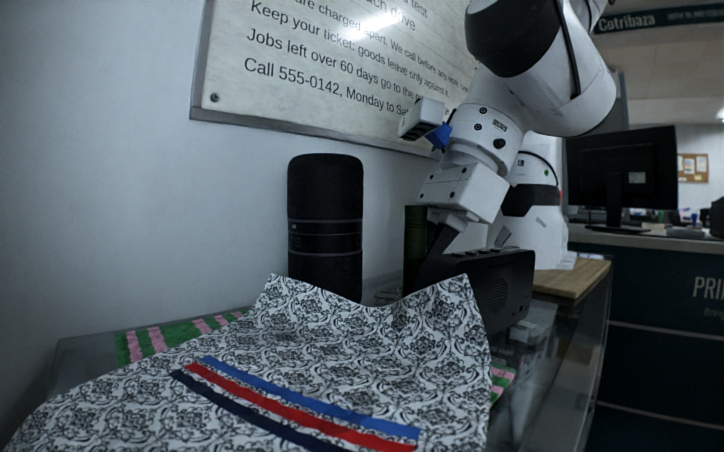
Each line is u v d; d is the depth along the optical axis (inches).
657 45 86.93
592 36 83.29
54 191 7.64
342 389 6.84
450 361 7.64
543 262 18.04
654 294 26.38
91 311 8.64
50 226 7.58
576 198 41.53
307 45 14.74
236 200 12.99
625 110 57.18
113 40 8.48
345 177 11.27
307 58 14.82
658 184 29.20
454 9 26.12
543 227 18.25
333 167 11.03
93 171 8.64
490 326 9.62
